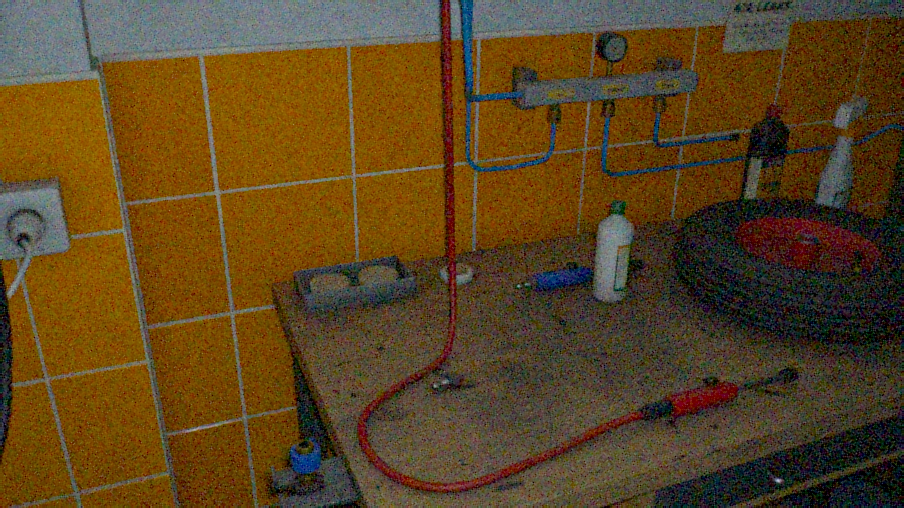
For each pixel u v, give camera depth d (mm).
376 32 1163
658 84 1290
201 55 1077
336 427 902
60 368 1073
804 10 1446
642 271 1279
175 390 1263
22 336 1036
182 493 1345
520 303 1176
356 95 1182
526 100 1211
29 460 1108
